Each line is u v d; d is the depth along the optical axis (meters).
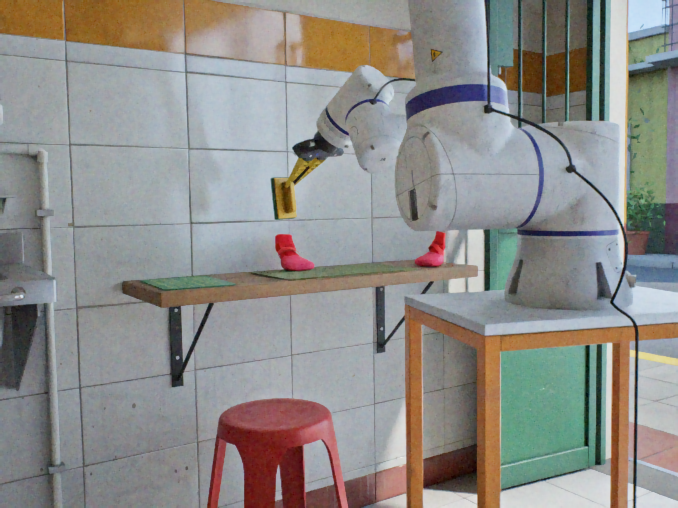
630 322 0.968
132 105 1.749
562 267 1.034
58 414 1.687
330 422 1.732
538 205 1.011
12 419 1.630
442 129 0.979
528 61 2.542
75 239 1.688
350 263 2.145
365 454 2.215
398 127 1.378
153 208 1.792
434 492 2.318
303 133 2.029
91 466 1.737
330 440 1.712
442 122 0.981
